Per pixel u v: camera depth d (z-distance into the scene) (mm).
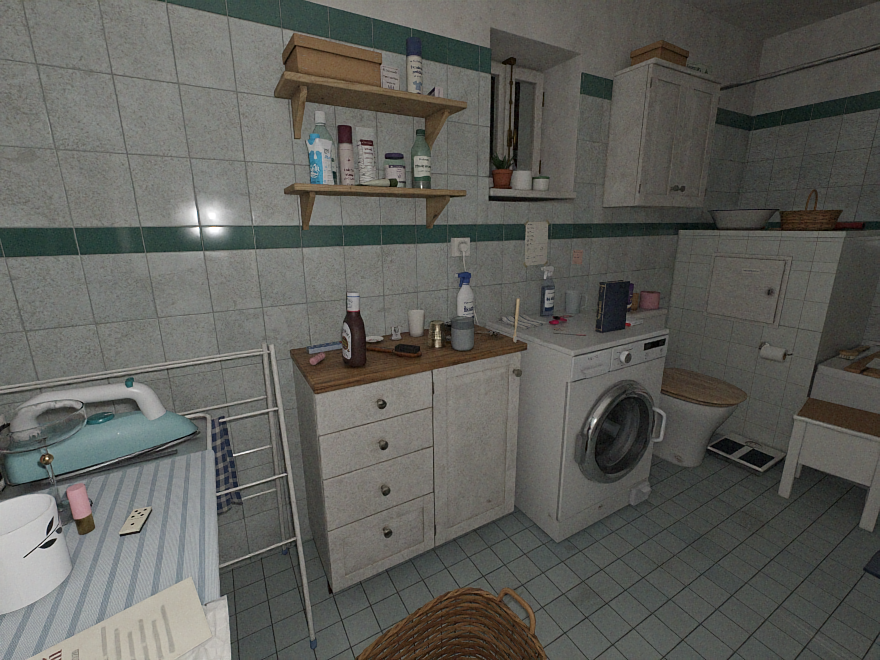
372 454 1320
